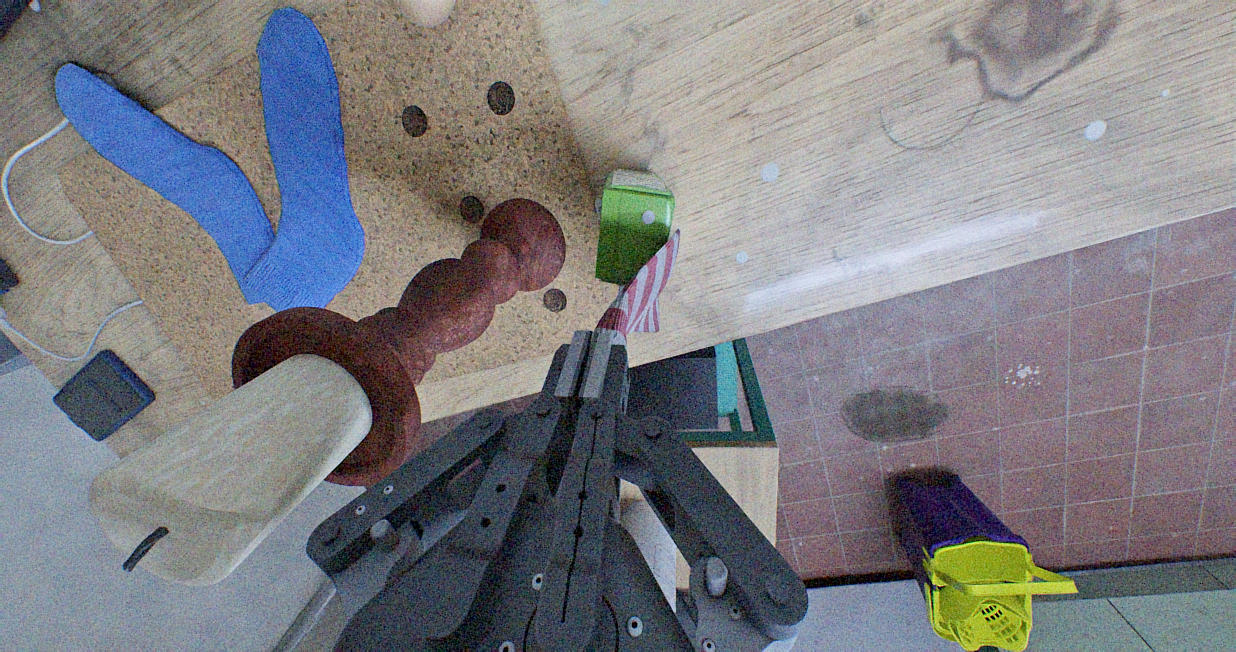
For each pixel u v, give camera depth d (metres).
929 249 0.313
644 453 0.118
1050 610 1.185
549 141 0.323
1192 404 1.043
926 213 0.304
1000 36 0.259
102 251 0.450
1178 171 0.270
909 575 1.406
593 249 0.351
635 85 0.303
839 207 0.312
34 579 0.914
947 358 1.101
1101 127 0.268
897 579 1.421
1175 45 0.248
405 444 0.154
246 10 0.329
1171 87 0.255
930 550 1.042
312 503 1.497
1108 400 1.074
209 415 0.119
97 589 0.992
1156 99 0.259
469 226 0.362
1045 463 1.169
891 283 0.327
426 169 0.349
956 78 0.271
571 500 0.104
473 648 0.086
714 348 0.975
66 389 0.536
